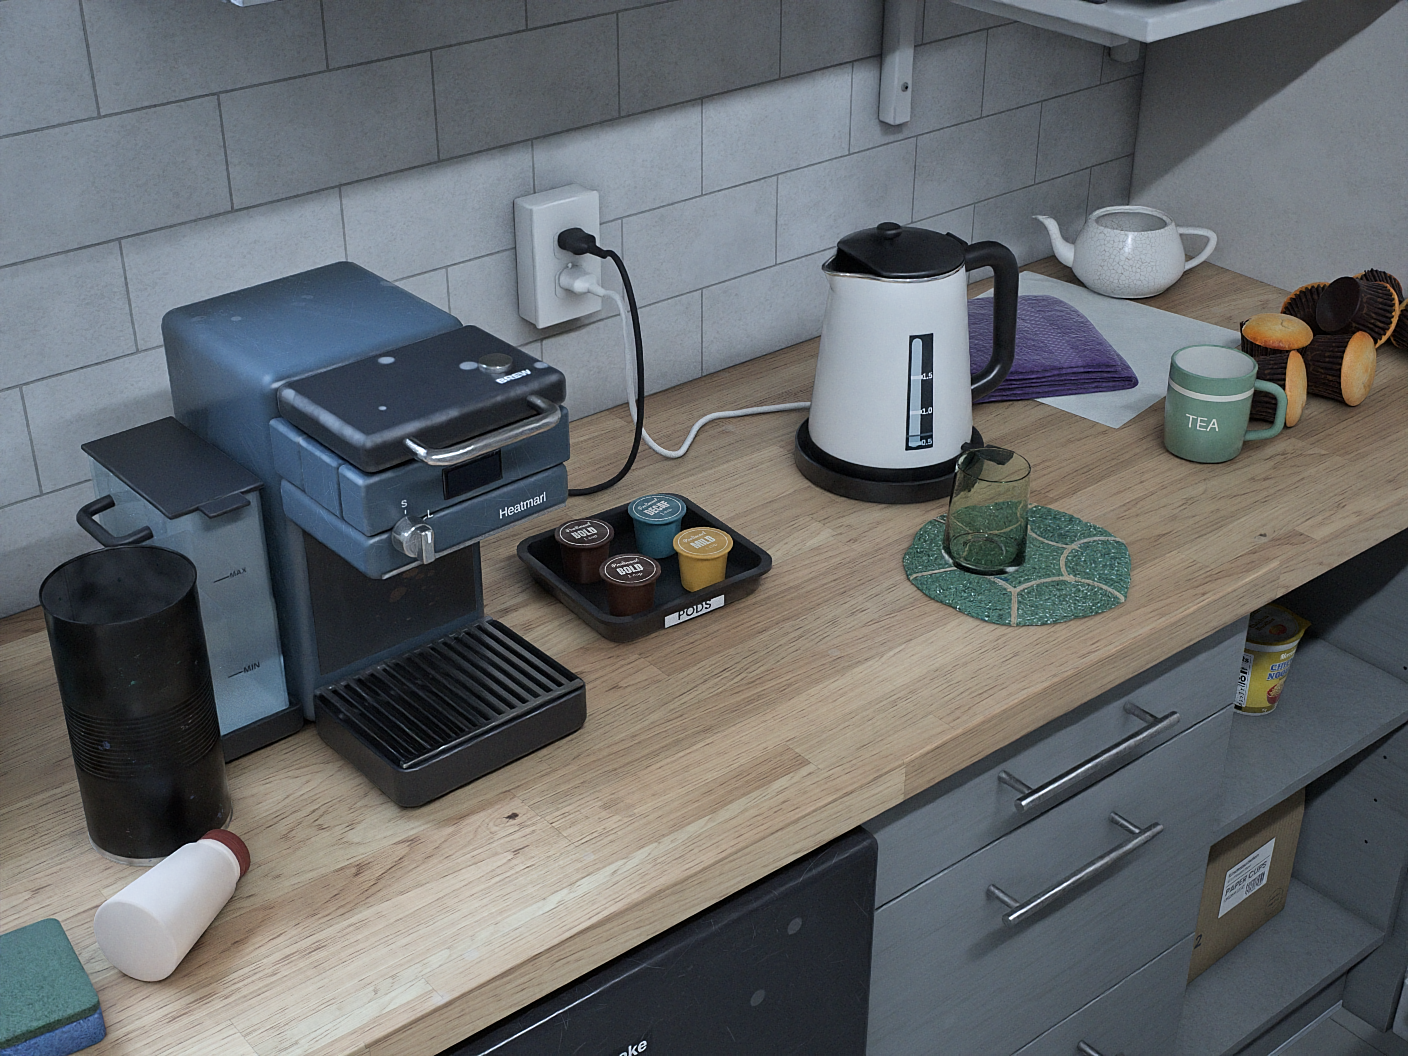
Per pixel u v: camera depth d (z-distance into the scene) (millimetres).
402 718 1379
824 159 1977
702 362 1981
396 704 1395
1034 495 1766
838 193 2010
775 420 1901
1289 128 2125
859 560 1663
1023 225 2227
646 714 1462
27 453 1536
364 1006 1189
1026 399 1943
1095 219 2176
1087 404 1931
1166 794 1782
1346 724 2114
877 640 1552
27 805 1365
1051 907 1727
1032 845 1661
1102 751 1601
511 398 1275
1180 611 1591
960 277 1702
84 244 1496
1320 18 2050
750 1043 1430
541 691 1409
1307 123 2105
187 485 1325
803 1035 1472
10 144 1428
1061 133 2205
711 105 1850
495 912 1265
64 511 1578
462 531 1296
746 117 1885
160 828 1293
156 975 1201
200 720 1282
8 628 1568
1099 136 2251
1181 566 1654
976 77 2075
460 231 1720
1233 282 2213
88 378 1544
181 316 1383
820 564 1658
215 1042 1163
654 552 1652
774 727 1447
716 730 1444
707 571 1592
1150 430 1882
